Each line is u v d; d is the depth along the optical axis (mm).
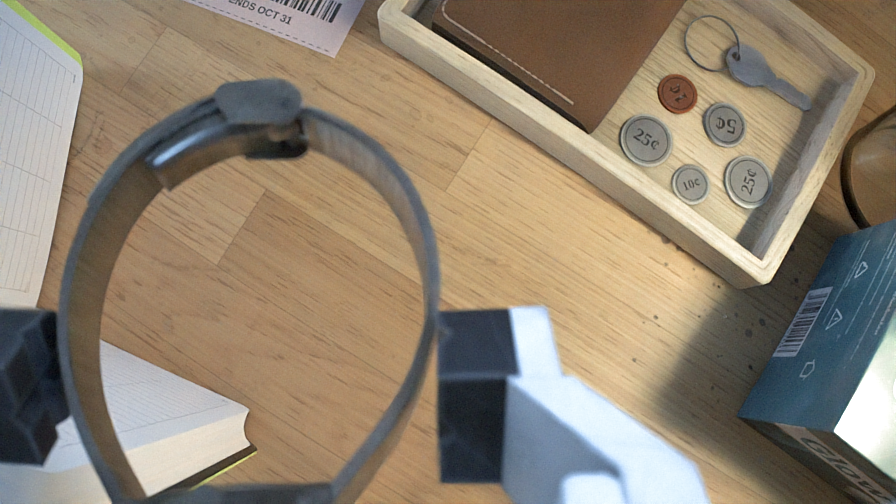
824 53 312
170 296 315
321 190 321
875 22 338
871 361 231
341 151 119
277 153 125
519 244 320
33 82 279
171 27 330
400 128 325
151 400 241
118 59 328
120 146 323
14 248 284
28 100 277
